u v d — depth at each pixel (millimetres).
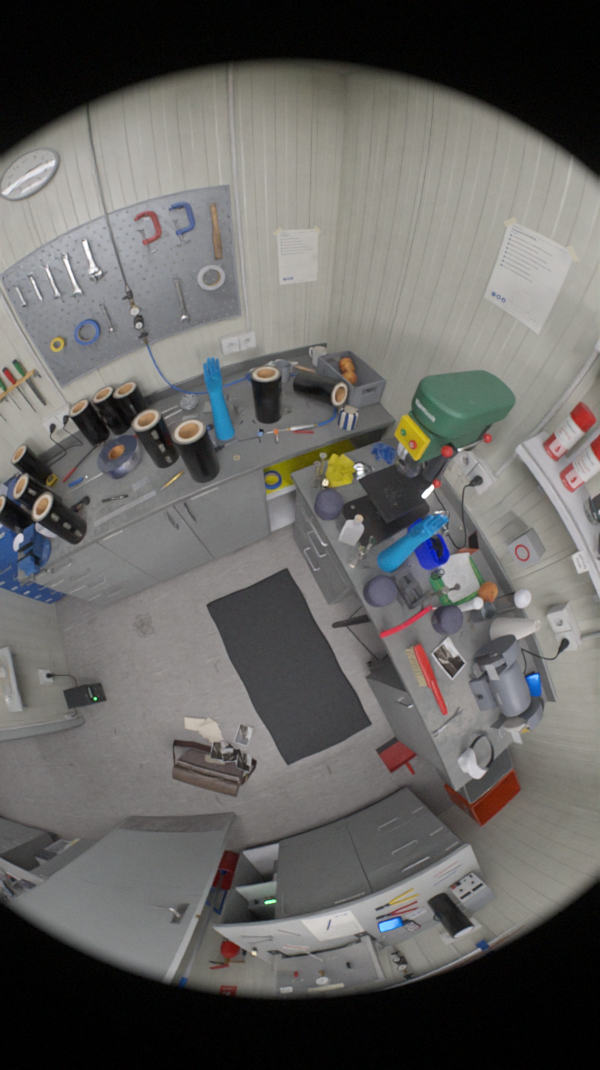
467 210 272
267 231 689
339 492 1077
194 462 915
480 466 790
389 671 1274
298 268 909
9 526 810
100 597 1450
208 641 1621
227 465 1073
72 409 958
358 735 1362
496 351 551
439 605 886
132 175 239
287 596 1738
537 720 485
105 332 795
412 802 910
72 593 1242
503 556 865
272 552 1871
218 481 1041
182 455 889
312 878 540
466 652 807
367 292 883
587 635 487
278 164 373
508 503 769
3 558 965
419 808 827
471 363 665
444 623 790
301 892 444
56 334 659
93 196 244
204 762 1159
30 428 932
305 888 471
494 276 387
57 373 806
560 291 242
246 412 1201
